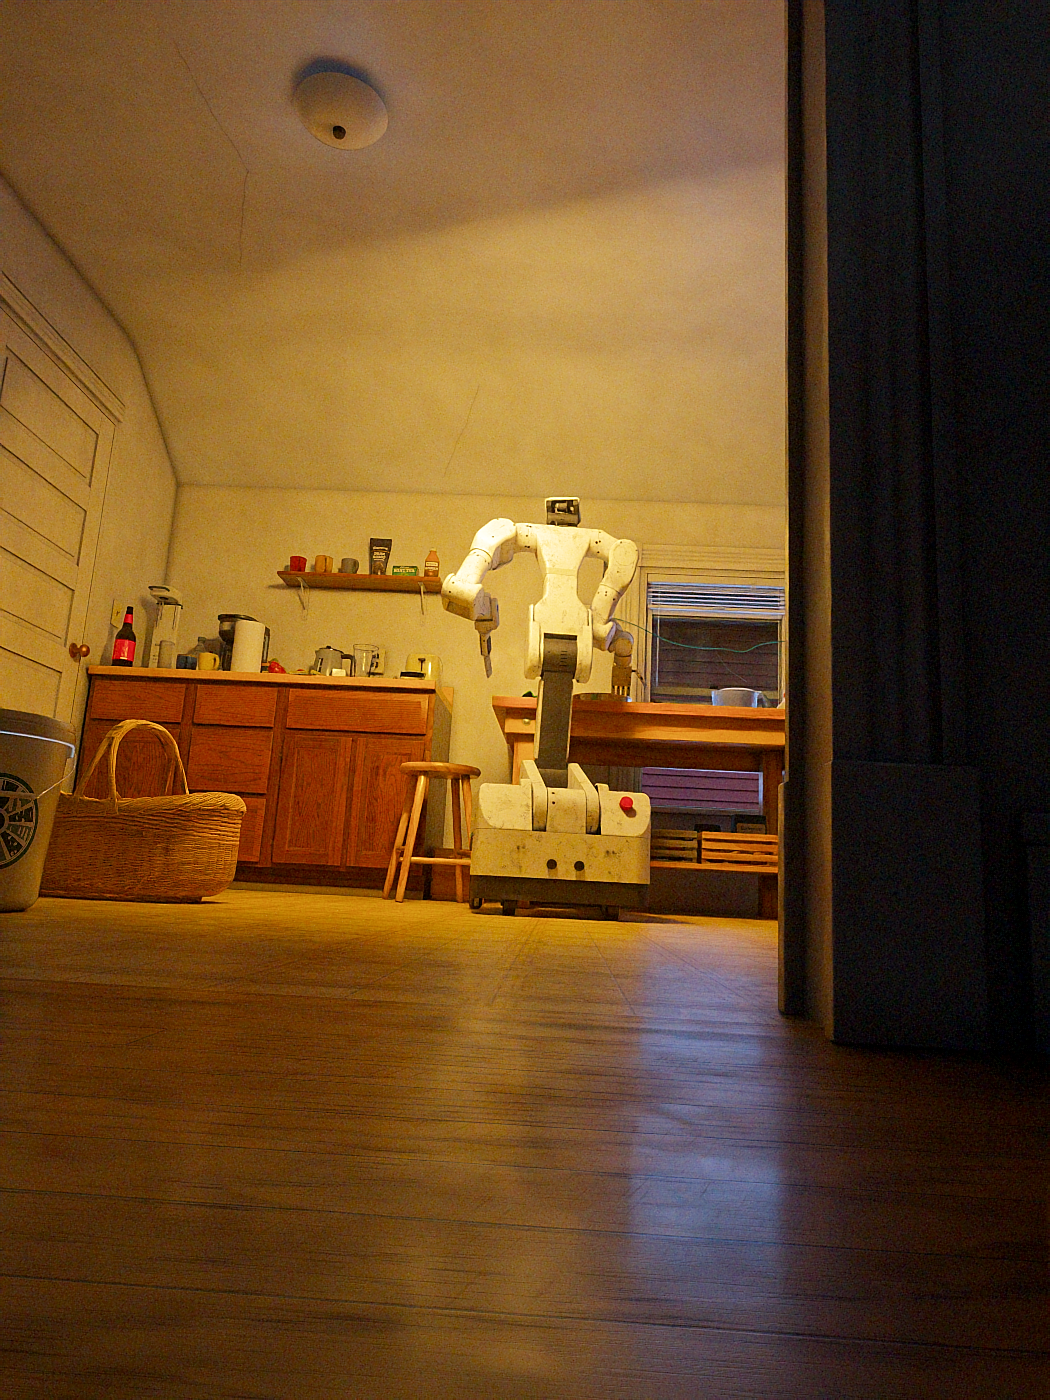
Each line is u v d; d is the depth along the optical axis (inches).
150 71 109.91
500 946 55.45
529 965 43.97
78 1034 20.80
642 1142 14.50
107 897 88.15
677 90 108.64
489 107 112.48
